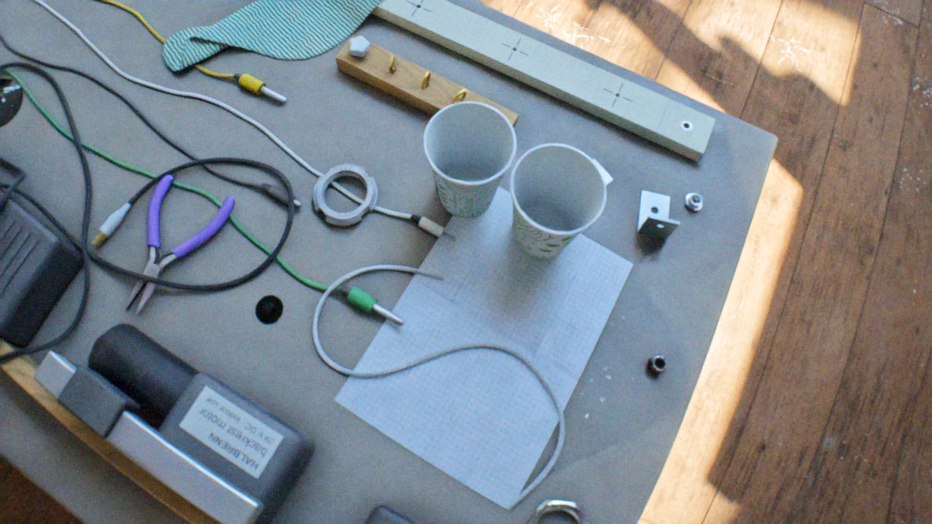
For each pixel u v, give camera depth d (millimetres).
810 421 1078
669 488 1020
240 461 473
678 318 622
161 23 763
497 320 611
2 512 920
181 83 723
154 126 690
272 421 492
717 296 634
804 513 987
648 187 690
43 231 568
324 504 523
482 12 797
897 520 979
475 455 552
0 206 568
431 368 587
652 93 726
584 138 715
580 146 710
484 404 573
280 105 716
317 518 516
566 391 583
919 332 1161
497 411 571
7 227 564
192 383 502
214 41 742
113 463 487
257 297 611
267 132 694
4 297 531
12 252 554
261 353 585
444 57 760
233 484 462
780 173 1328
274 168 669
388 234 648
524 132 715
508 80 748
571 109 733
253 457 475
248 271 622
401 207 663
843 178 1329
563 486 542
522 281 631
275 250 625
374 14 785
